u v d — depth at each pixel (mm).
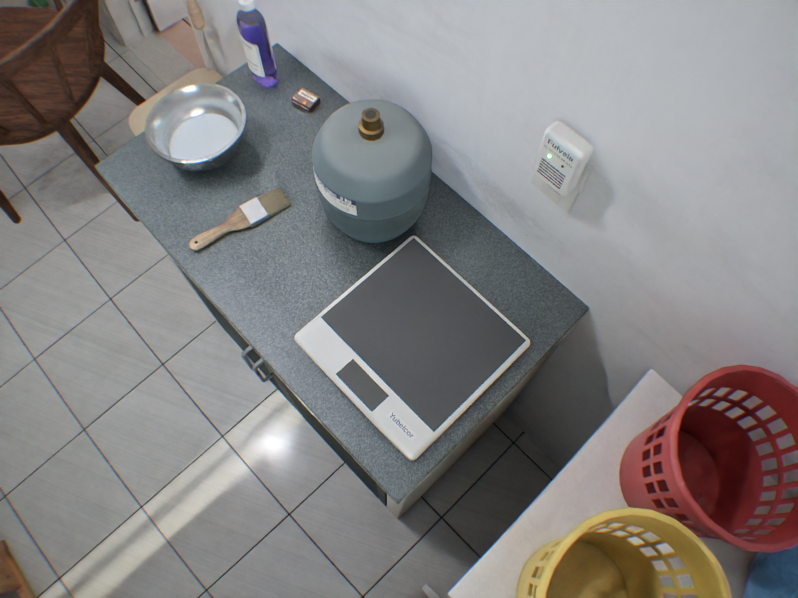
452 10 835
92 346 1980
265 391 1933
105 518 1758
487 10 783
